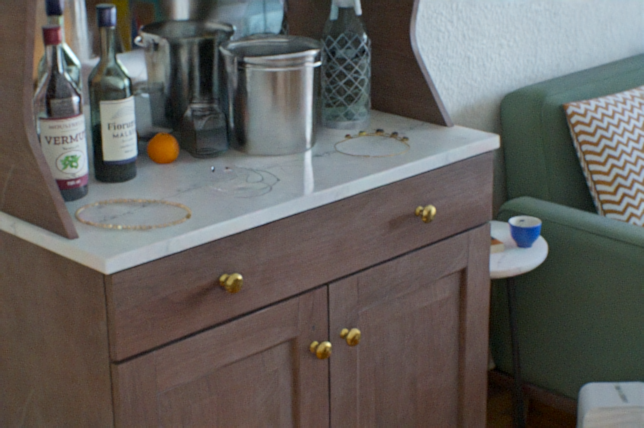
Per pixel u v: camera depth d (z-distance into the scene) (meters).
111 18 2.258
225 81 2.494
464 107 3.166
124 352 2.052
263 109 2.440
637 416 2.760
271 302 2.255
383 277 2.446
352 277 2.385
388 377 2.523
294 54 2.409
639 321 2.907
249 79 2.427
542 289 3.082
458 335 2.661
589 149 3.101
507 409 3.420
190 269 2.110
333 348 2.392
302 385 2.356
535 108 3.122
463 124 3.177
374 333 2.465
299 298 2.301
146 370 2.092
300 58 2.416
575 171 3.202
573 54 3.429
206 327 2.180
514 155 3.191
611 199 3.091
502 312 3.188
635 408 2.754
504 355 3.213
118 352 2.044
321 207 2.289
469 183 2.563
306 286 2.306
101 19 2.254
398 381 2.547
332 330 2.379
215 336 2.181
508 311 3.173
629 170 3.099
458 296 2.631
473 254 2.622
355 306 2.409
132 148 2.325
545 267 3.058
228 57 2.428
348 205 2.336
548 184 3.157
